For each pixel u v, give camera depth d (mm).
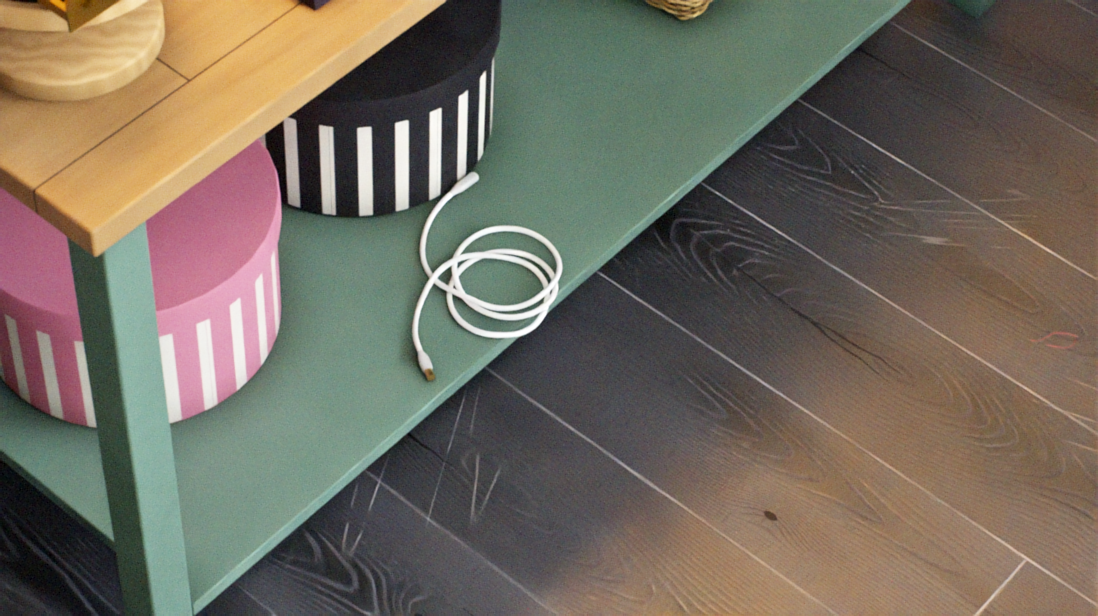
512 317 2509
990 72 3033
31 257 2312
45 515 2539
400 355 2477
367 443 2403
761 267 2805
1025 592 2525
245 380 2439
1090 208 2887
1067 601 2519
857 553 2548
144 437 2044
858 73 3022
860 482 2609
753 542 2552
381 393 2444
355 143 2514
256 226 2349
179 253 2322
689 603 2499
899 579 2529
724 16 2829
